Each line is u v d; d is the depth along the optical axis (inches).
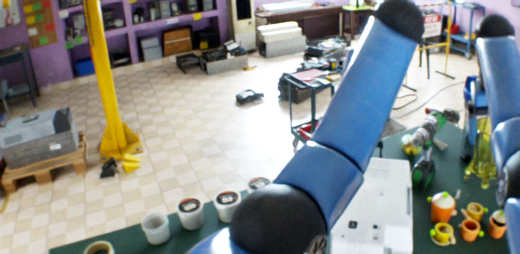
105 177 109.25
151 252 37.48
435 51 209.29
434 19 156.11
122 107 161.88
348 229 31.63
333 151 14.49
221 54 193.02
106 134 122.40
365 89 15.75
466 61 193.92
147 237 38.74
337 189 13.77
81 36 193.91
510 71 17.64
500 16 20.67
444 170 47.34
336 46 193.12
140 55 230.39
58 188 104.16
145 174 110.40
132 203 97.13
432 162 44.57
